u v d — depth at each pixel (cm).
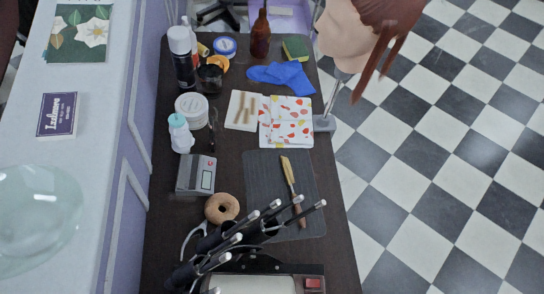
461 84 235.5
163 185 101.1
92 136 62.1
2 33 143.3
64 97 63.8
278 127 113.6
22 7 189.8
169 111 113.6
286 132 113.0
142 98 96.7
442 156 206.0
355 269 95.0
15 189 56.4
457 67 243.0
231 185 103.1
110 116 64.5
